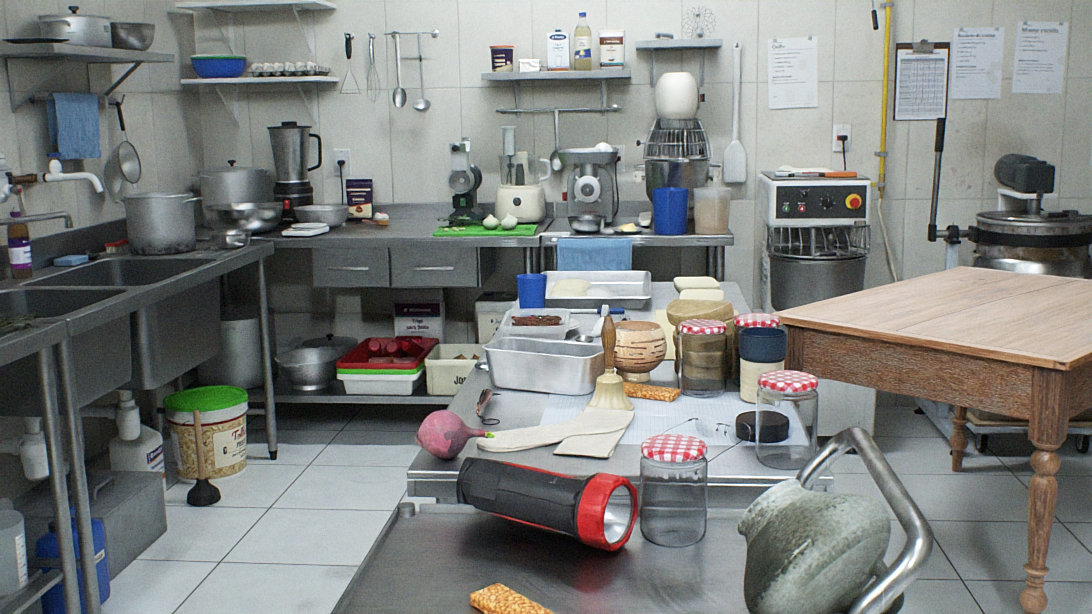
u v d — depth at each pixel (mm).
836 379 3002
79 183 3795
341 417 4791
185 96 4678
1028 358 2548
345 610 1172
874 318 3006
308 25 4712
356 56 4723
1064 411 2574
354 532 3496
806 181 4135
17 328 2551
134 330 3186
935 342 2722
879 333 2839
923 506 3627
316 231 4228
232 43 4760
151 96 4352
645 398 1836
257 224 4266
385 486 3914
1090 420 4086
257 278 4076
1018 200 4330
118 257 3771
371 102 4757
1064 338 2717
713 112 4625
